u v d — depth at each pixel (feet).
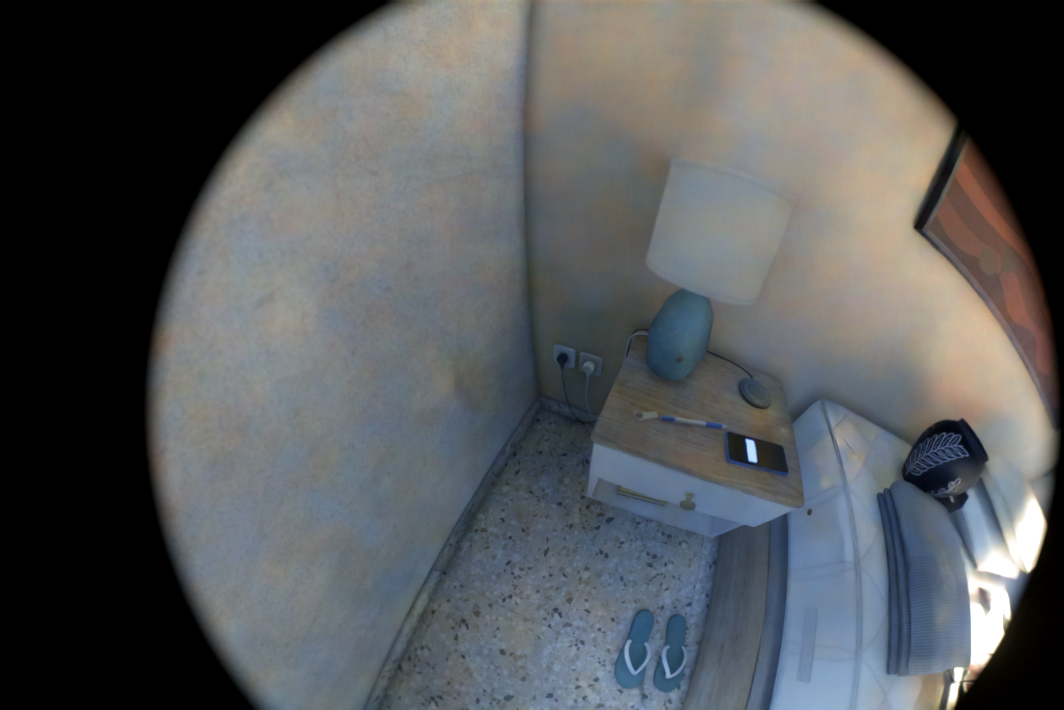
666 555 2.521
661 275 1.087
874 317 1.209
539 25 0.469
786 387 2.029
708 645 1.741
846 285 1.188
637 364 1.798
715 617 1.916
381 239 0.752
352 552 0.983
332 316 0.679
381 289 0.876
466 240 1.266
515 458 3.082
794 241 1.178
